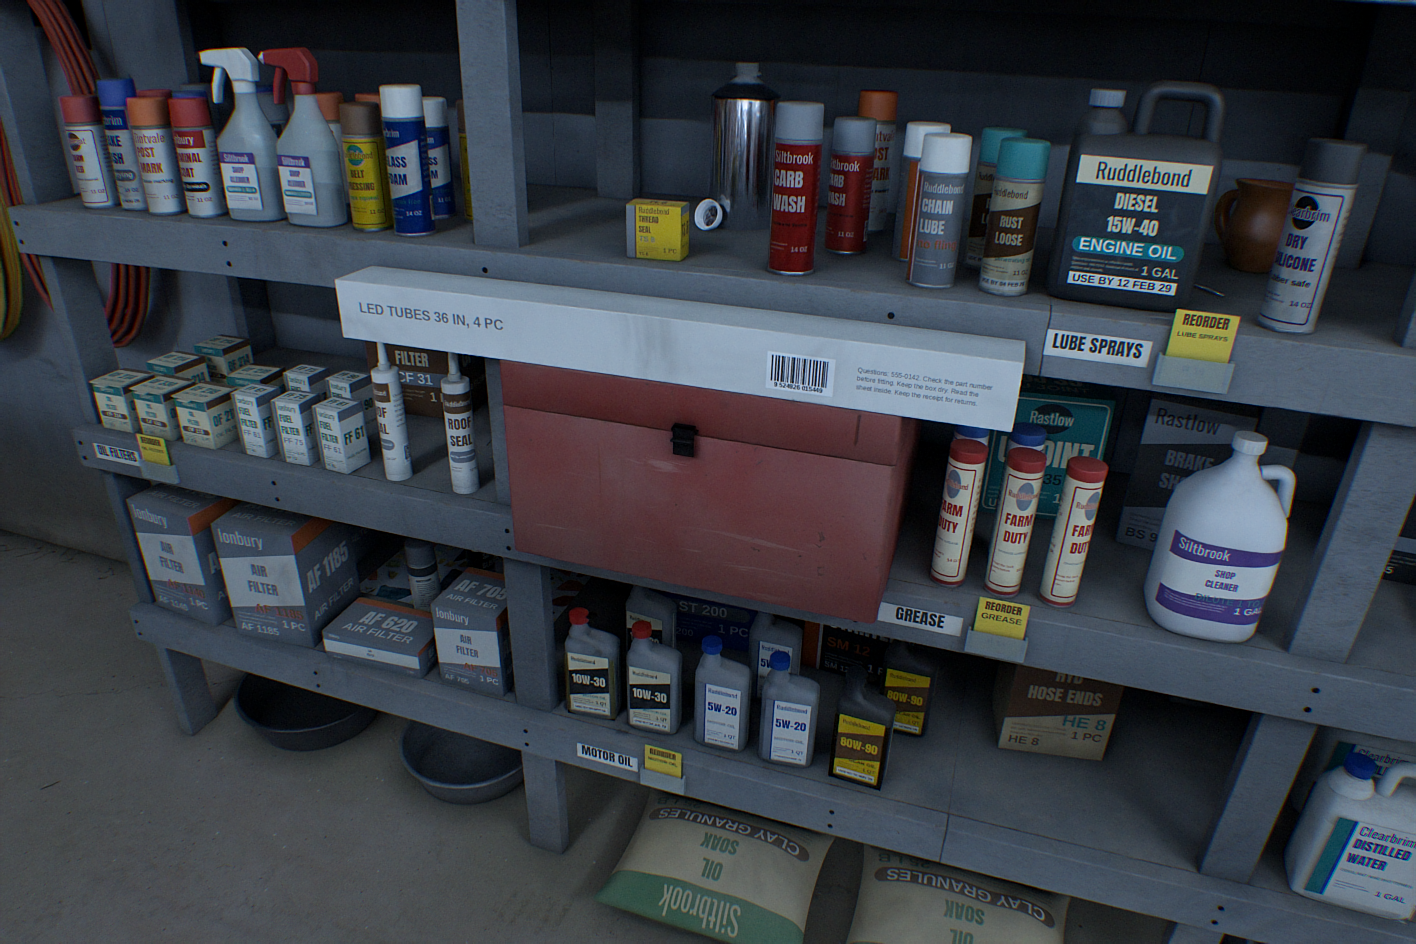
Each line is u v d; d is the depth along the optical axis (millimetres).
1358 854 1395
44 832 2034
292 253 1523
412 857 2021
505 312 1324
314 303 2310
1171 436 1470
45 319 2664
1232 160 1542
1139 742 1802
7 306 2544
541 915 1898
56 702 2427
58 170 1749
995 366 1131
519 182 1395
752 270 1330
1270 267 1395
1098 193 1151
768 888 1824
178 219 1594
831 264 1374
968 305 1206
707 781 1738
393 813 2132
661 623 1876
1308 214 1066
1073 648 1371
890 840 1654
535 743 1849
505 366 1362
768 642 1814
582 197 1831
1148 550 1559
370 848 2038
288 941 1819
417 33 1915
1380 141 1384
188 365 1996
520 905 1918
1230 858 1484
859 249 1431
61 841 2014
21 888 1896
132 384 1874
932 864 1881
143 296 2319
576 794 2203
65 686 2487
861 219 1409
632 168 1798
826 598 1355
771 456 1284
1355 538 1205
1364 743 1524
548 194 1855
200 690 2335
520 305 1311
